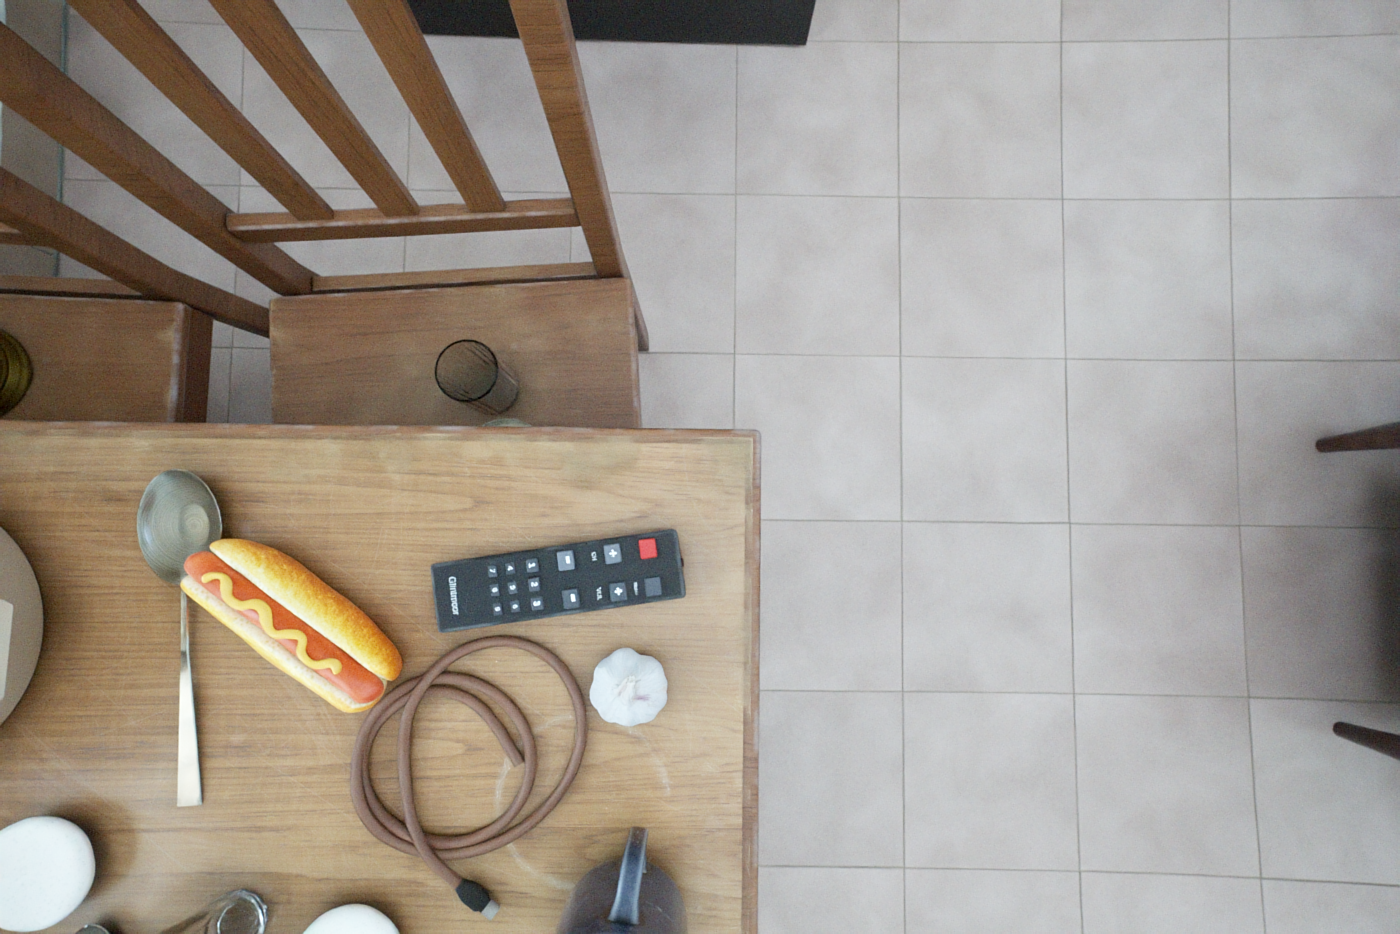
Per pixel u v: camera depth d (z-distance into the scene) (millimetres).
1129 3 1295
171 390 786
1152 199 1273
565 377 789
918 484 1235
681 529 479
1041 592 1224
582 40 1285
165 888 462
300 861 463
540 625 474
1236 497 1237
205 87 504
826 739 1206
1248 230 1269
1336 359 1254
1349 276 1264
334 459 481
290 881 463
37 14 1233
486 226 691
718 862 465
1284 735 1211
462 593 456
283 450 481
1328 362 1254
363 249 1257
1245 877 1198
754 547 480
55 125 520
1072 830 1199
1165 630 1221
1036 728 1209
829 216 1266
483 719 464
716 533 479
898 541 1229
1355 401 1249
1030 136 1278
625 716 432
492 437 483
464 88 1277
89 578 475
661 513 480
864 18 1291
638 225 1263
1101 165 1275
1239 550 1231
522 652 473
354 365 788
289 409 785
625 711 430
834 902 1189
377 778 467
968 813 1199
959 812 1199
